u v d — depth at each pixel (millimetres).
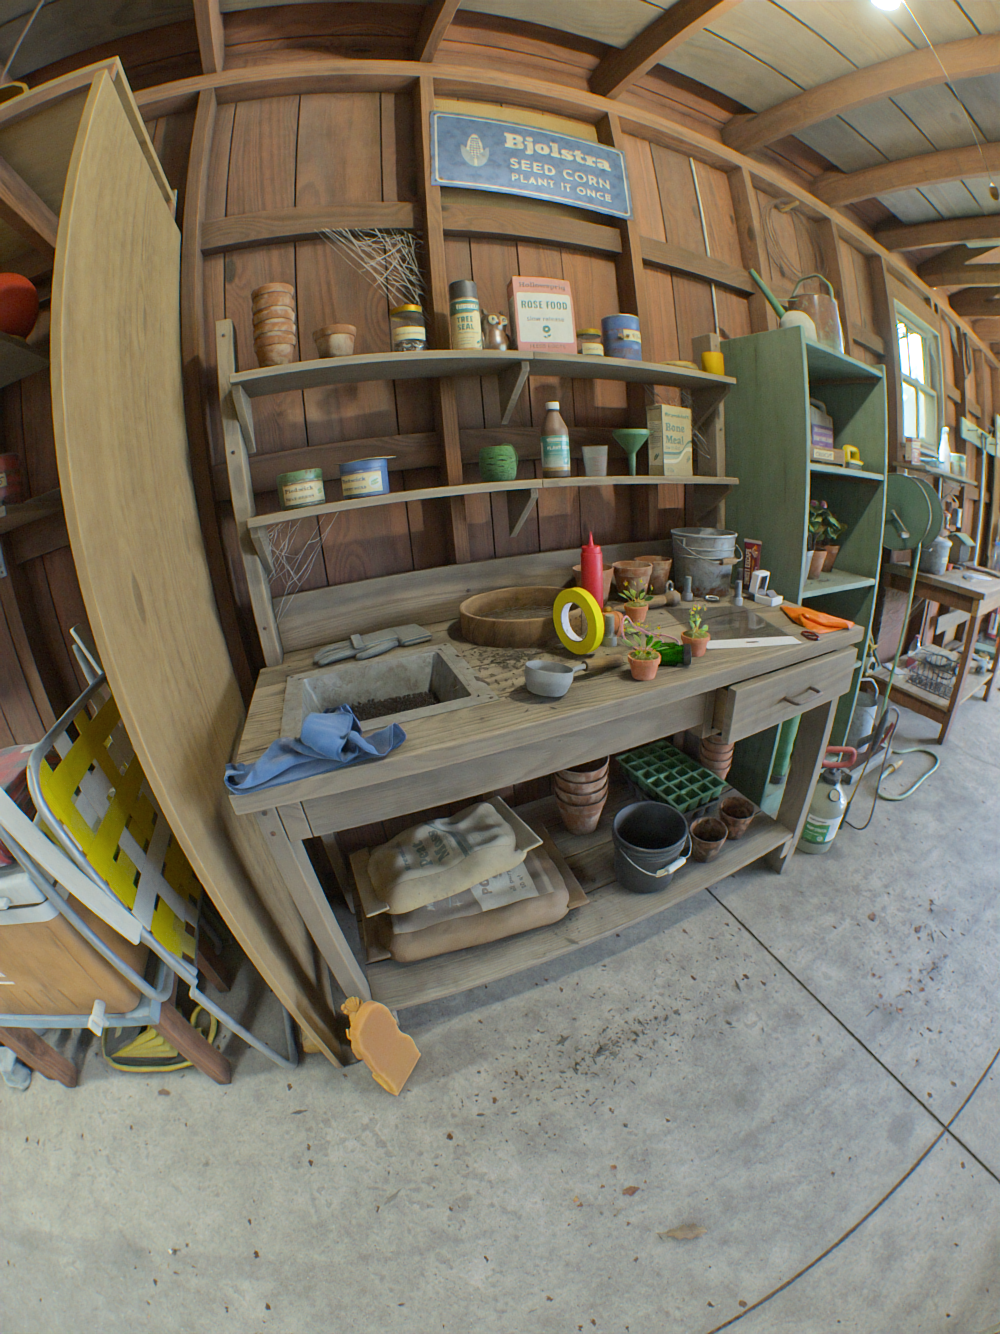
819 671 933
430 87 626
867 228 1288
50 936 514
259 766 603
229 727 949
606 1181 620
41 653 896
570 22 460
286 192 735
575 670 812
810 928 1137
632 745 850
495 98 730
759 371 1103
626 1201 570
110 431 465
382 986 961
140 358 546
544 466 1095
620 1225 520
